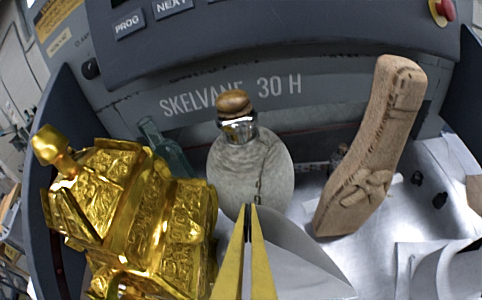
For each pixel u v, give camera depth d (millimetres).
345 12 128
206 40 158
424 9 90
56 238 166
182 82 279
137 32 148
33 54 778
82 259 206
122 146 122
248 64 260
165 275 115
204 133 583
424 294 106
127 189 113
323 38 150
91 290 84
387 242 230
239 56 250
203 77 275
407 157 341
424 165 306
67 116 227
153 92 288
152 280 111
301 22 142
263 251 72
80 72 233
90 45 201
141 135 360
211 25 149
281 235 163
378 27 129
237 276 57
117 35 143
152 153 199
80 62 219
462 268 64
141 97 293
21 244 563
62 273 150
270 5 134
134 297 112
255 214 112
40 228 141
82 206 80
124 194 108
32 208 135
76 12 146
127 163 122
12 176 1420
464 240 102
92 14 123
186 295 118
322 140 453
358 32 138
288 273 139
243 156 208
